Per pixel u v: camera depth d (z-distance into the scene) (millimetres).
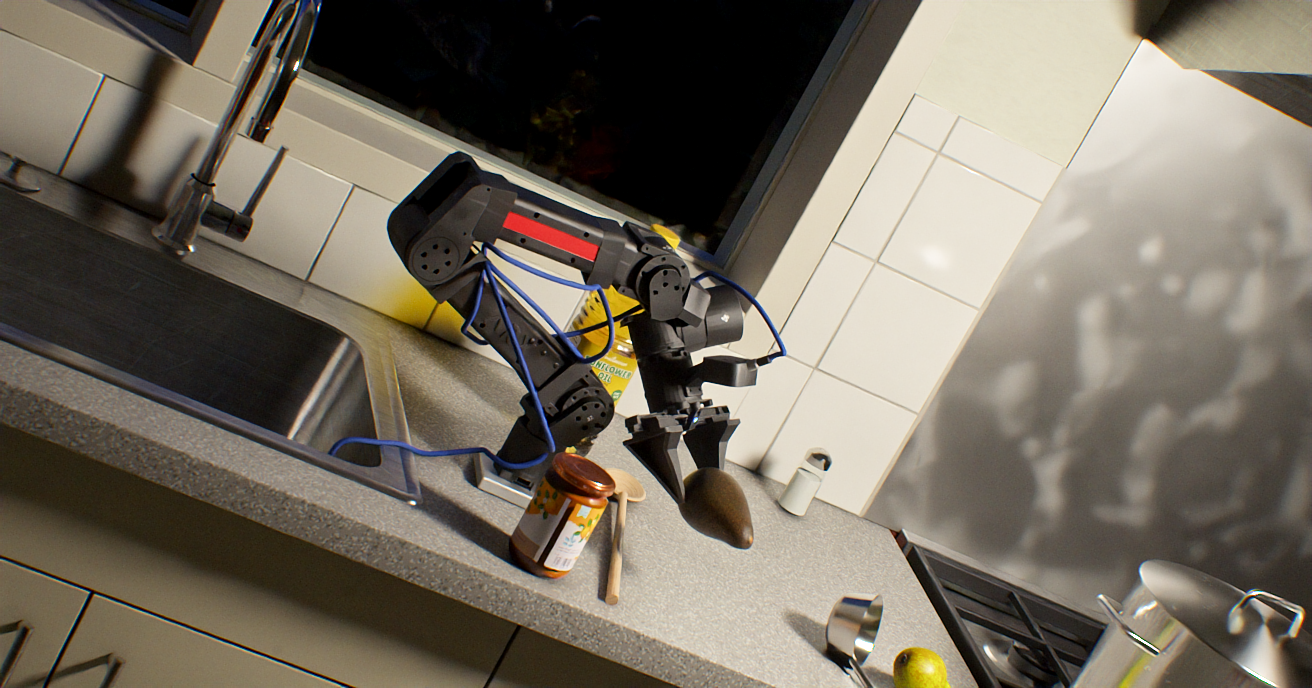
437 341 3109
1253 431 3369
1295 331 3325
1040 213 3199
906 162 3141
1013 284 3231
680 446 3209
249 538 2541
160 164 2981
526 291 3117
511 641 2638
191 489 2468
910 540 3303
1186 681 2708
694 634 2677
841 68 3217
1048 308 3252
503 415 2989
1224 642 2706
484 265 2618
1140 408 3328
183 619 2561
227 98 2969
